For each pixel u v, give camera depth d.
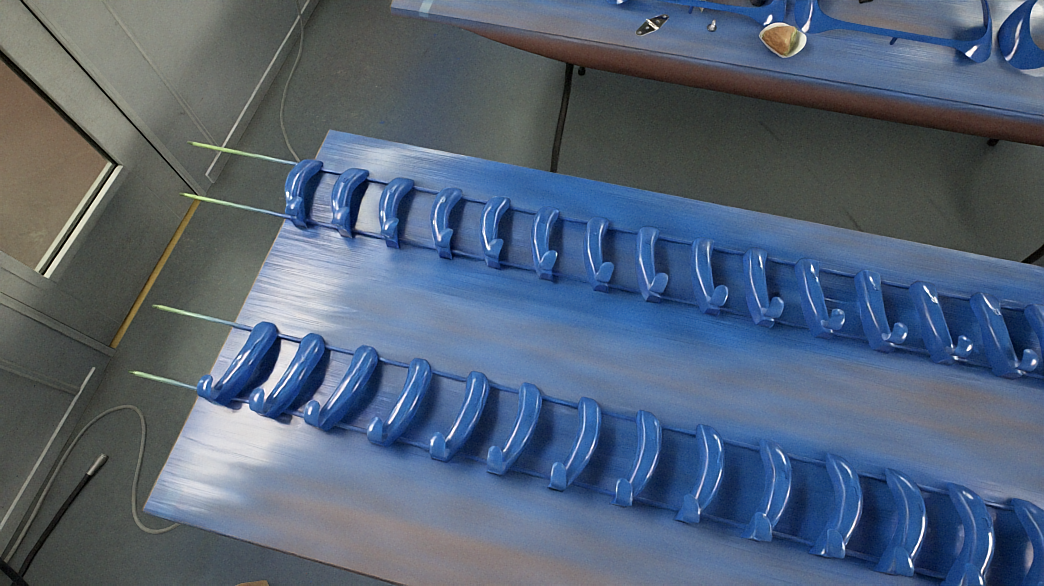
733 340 1.012
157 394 1.752
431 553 0.867
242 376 0.951
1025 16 1.296
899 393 0.968
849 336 1.007
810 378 0.981
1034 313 1.000
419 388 0.936
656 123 2.200
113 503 1.617
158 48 1.728
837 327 0.963
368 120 2.216
